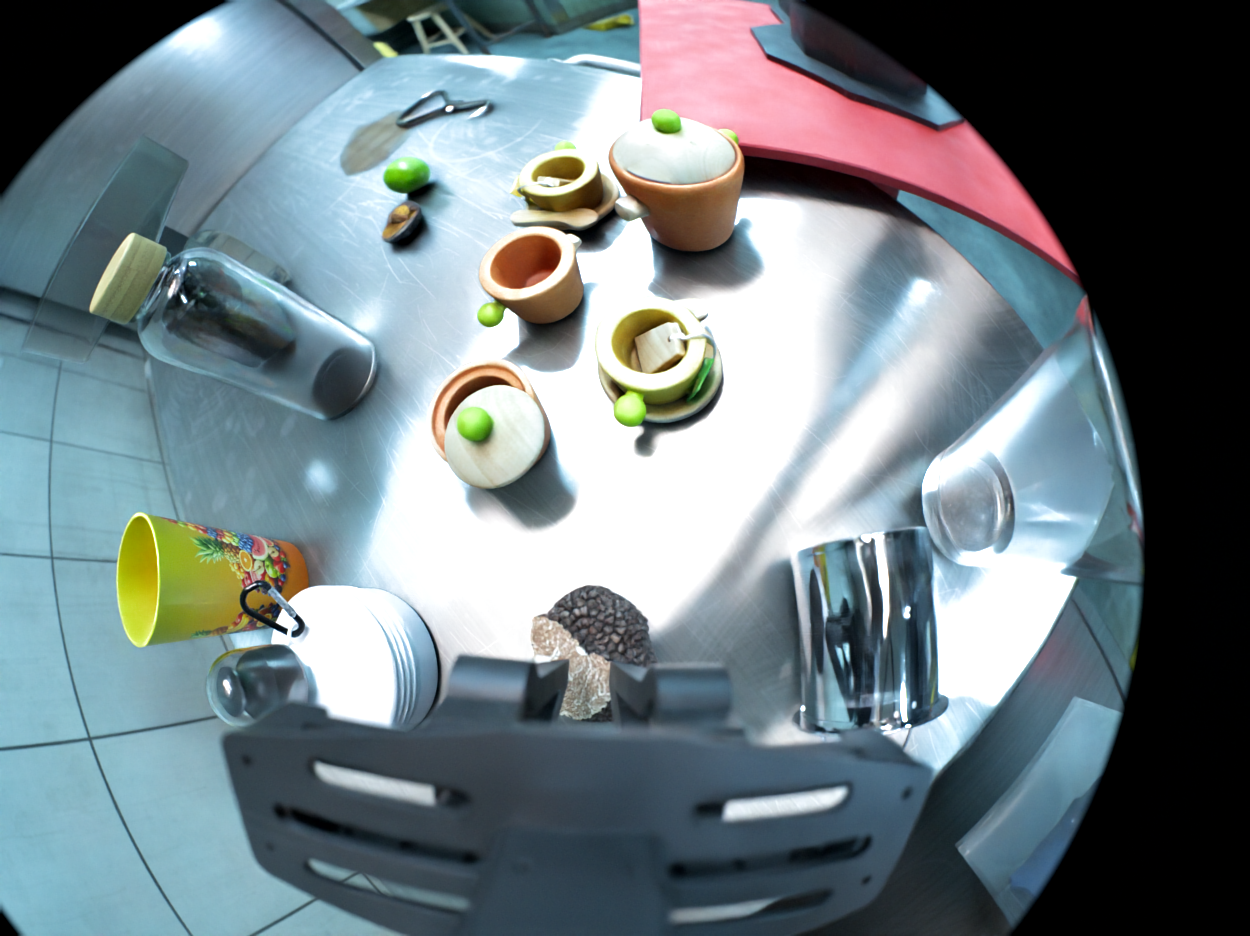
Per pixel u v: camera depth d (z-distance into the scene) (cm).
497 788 7.0
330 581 30.5
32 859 11.4
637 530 23.1
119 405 50.8
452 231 28.9
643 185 16.9
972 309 14.8
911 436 17.5
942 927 11.6
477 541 26.4
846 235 18.3
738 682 20.7
